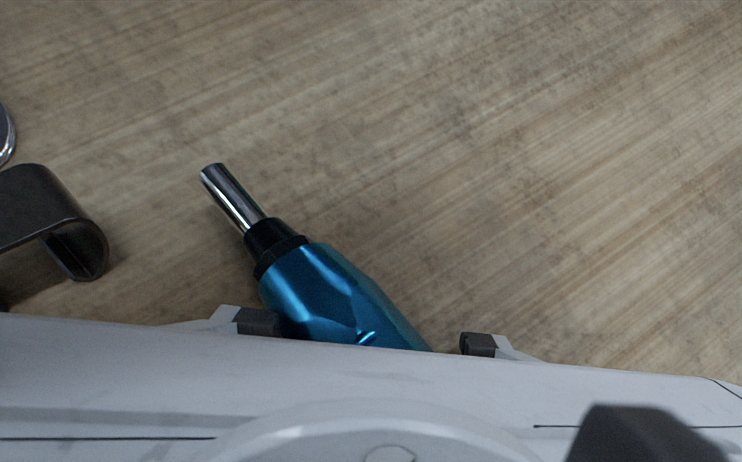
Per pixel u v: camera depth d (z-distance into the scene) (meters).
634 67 0.214
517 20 0.198
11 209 0.123
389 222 0.178
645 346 0.207
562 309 0.197
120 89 0.155
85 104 0.152
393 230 0.178
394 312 0.153
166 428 0.076
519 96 0.196
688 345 0.214
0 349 0.080
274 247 0.143
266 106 0.168
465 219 0.187
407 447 0.061
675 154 0.217
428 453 0.063
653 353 0.208
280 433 0.056
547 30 0.202
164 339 0.094
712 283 0.219
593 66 0.207
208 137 0.162
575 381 0.121
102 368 0.081
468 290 0.185
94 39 0.154
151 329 0.097
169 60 0.160
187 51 0.162
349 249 0.173
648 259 0.210
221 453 0.056
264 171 0.167
